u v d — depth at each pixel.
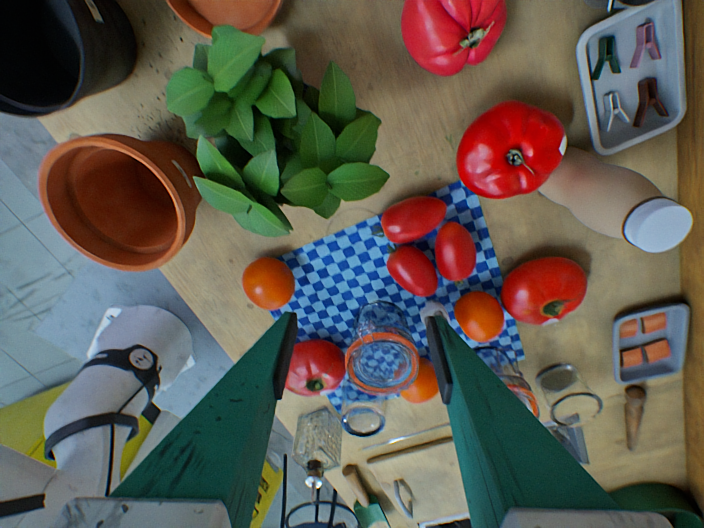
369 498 0.755
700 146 0.395
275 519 2.454
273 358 0.106
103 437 0.505
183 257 0.509
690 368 0.572
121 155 0.399
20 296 1.610
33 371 1.827
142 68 0.398
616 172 0.333
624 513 0.064
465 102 0.409
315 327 0.563
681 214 0.284
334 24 0.376
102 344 0.623
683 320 0.524
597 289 0.524
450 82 0.400
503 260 0.504
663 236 0.293
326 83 0.280
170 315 0.697
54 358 1.783
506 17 0.338
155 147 0.373
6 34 0.348
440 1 0.307
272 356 0.107
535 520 0.063
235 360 0.600
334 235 0.488
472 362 0.106
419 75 0.397
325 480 2.234
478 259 0.502
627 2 0.343
